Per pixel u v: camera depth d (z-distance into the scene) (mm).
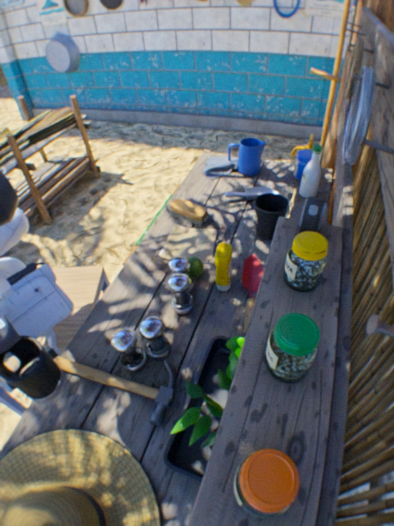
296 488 249
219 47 3061
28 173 2201
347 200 689
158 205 2647
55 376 416
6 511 458
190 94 3525
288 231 611
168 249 1027
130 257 1030
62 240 2396
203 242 1050
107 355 785
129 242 2334
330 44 2715
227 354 769
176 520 537
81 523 457
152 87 3605
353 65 563
